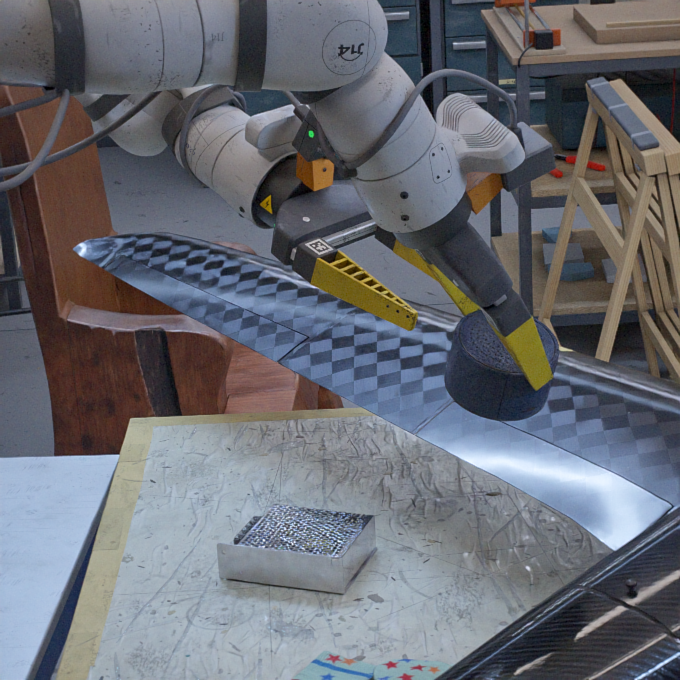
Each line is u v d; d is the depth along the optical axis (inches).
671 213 140.23
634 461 62.69
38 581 69.29
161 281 84.39
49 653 66.15
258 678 59.92
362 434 79.20
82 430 134.61
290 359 75.14
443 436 67.32
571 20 182.65
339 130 46.59
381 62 46.92
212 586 66.33
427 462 75.96
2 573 70.10
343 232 57.16
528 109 167.67
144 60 42.15
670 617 49.92
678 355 162.32
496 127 48.75
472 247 49.44
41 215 129.93
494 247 195.94
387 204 48.20
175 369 132.56
